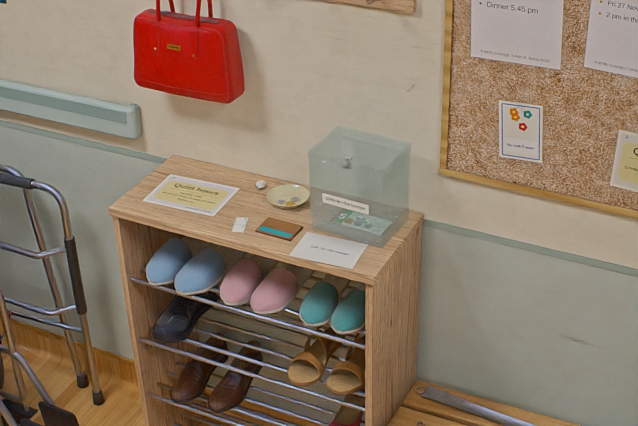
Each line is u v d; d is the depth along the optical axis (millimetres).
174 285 3199
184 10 2808
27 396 3644
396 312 2782
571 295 2713
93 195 3308
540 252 2689
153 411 3249
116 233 2881
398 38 2571
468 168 2651
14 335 3866
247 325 3289
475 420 2867
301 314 2782
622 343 2715
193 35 2692
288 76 2768
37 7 3031
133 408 3591
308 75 2739
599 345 2750
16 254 3627
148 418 3231
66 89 3139
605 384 2803
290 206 2787
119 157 3177
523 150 2556
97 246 3417
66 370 3759
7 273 3703
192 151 3040
